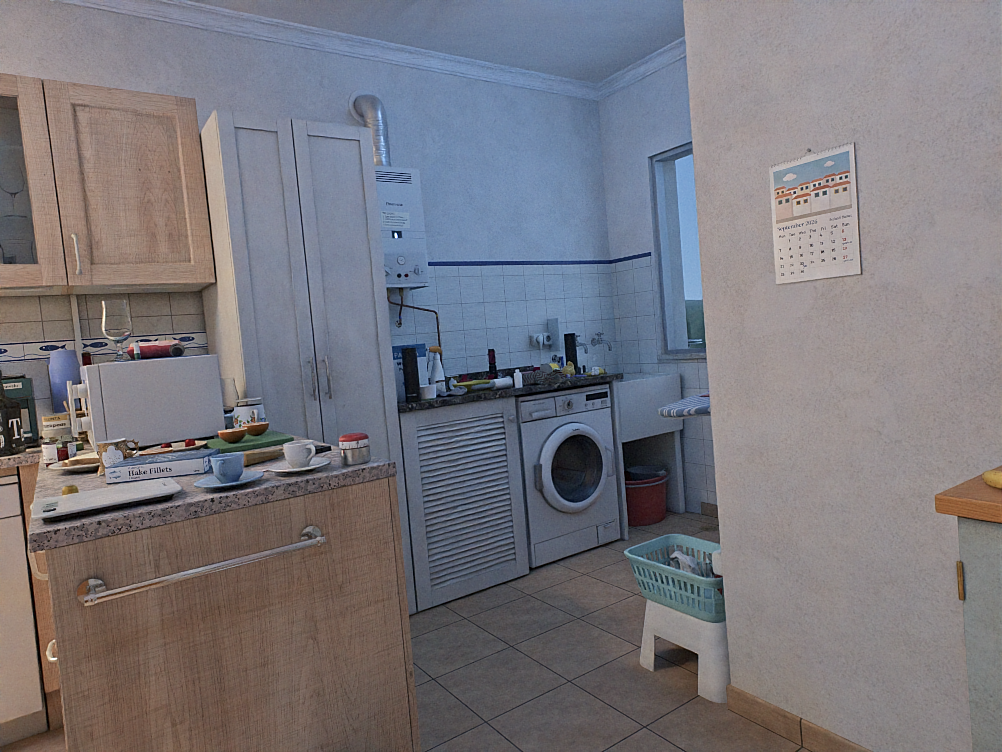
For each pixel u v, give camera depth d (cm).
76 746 104.5
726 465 185.3
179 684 112.7
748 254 173.0
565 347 366.3
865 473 153.5
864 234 148.4
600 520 340.6
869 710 158.6
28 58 254.4
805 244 159.4
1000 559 96.9
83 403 233.1
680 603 207.6
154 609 110.6
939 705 145.6
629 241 411.3
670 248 403.9
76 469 154.9
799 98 157.8
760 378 173.6
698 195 184.2
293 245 248.7
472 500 293.2
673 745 178.3
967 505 97.9
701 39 178.6
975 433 134.5
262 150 243.4
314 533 125.4
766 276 169.3
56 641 103.1
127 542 108.5
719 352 183.4
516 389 304.7
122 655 108.0
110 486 135.6
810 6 153.7
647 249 399.8
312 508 125.8
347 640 129.6
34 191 227.0
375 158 318.0
